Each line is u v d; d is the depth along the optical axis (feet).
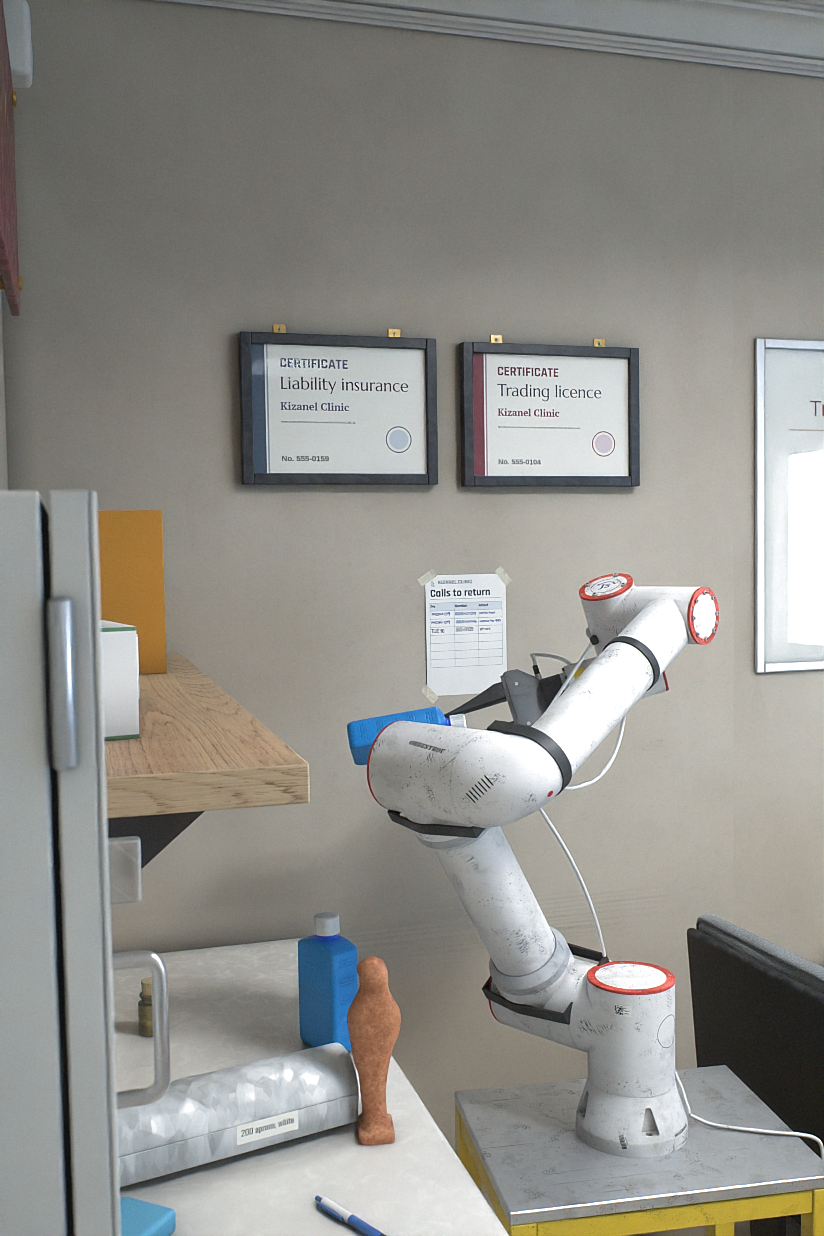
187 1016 5.332
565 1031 5.121
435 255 6.496
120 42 5.967
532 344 6.610
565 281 6.722
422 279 6.482
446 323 6.534
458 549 6.622
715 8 6.719
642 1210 4.598
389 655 6.539
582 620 6.861
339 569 6.433
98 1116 1.015
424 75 6.426
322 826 6.480
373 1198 3.796
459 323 6.555
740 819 7.232
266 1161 4.040
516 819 4.490
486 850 4.836
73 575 0.986
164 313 6.098
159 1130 3.886
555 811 6.875
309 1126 4.147
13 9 5.266
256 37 6.159
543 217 6.664
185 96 6.072
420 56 6.414
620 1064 4.932
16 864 0.985
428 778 4.550
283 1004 5.458
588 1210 4.547
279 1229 3.629
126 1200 3.663
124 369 6.056
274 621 6.346
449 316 6.537
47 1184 1.005
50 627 0.974
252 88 6.166
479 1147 5.007
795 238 7.133
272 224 6.233
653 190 6.849
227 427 6.221
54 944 0.999
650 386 6.908
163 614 5.010
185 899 6.286
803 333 7.183
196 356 6.156
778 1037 5.807
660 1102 4.942
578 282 6.745
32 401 5.936
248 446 6.186
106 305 6.014
